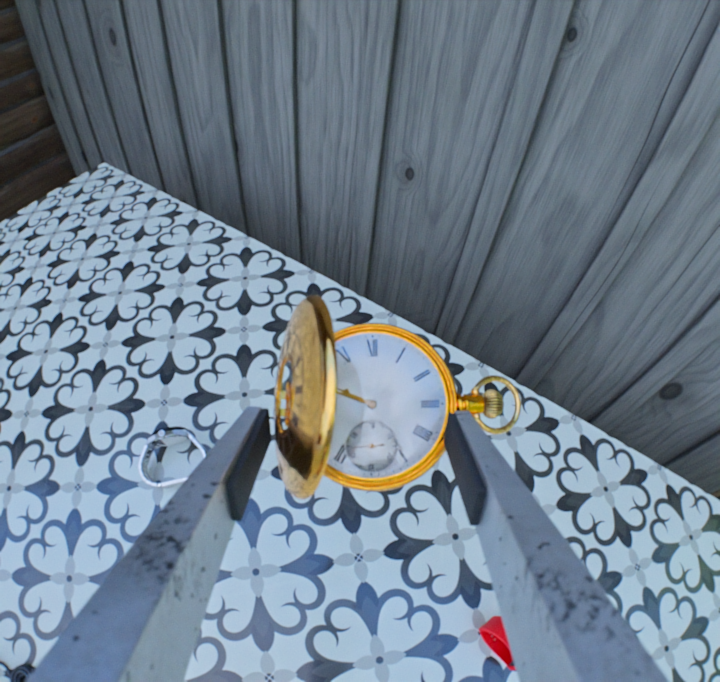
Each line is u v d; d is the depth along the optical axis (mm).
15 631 254
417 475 102
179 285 577
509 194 543
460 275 701
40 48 932
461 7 399
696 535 382
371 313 573
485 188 557
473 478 74
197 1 566
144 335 511
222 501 67
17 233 639
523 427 474
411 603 337
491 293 704
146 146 964
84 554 323
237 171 844
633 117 382
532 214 555
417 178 625
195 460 410
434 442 102
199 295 567
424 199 647
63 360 469
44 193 1352
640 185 421
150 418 435
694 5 259
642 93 357
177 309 546
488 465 76
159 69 726
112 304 541
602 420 730
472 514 73
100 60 823
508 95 453
